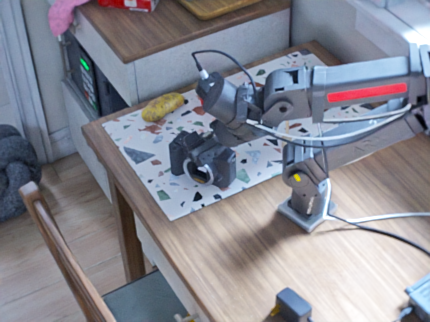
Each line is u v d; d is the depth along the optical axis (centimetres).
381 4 153.5
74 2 185.9
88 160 246.1
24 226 241.4
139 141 155.7
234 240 136.5
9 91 247.2
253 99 123.0
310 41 179.5
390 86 117.0
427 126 122.5
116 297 162.4
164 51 174.3
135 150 153.8
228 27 179.0
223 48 182.8
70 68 235.3
